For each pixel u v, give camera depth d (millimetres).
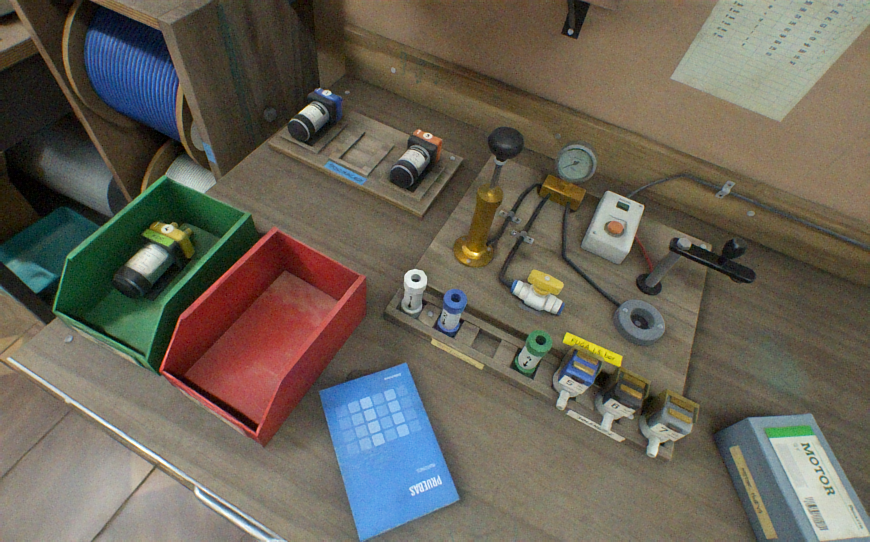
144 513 1126
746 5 546
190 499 1153
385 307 590
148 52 752
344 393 505
